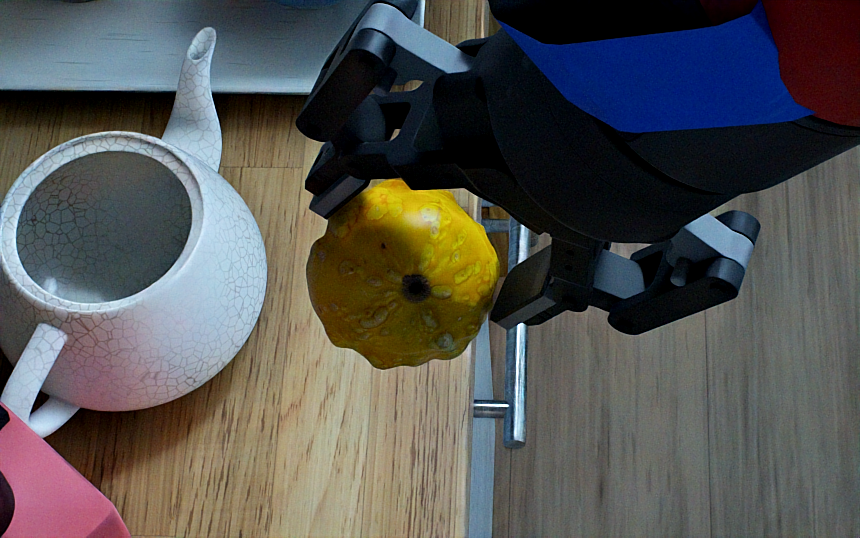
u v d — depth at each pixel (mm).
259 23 967
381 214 596
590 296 588
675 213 485
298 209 918
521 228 1027
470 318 610
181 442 862
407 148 552
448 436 856
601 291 589
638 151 456
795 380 1845
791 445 1812
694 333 1875
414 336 603
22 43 969
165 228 908
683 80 420
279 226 914
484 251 609
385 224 593
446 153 541
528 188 498
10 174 937
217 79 950
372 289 594
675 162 452
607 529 1781
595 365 1864
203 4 975
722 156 443
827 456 1805
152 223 909
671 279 557
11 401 795
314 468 852
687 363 1860
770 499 1787
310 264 608
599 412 1839
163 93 955
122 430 866
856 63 390
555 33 442
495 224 1311
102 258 904
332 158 581
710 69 412
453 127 532
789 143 431
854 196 1941
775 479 1796
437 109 530
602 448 1821
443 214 597
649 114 438
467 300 602
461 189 919
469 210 913
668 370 1857
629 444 1822
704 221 549
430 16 970
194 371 834
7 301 821
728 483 1797
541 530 1784
